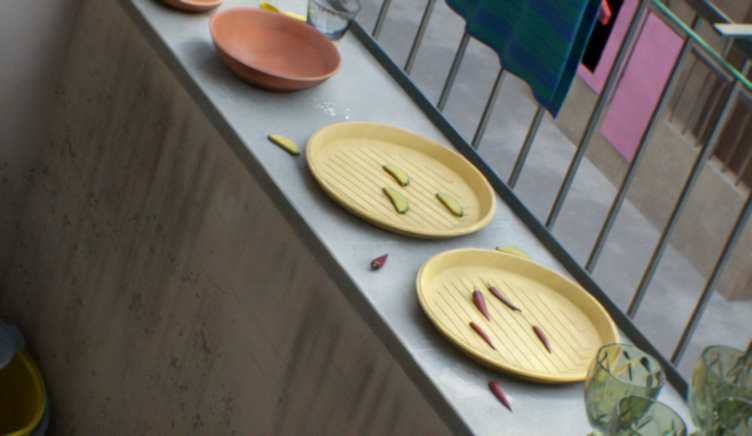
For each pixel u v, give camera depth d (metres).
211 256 3.312
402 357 2.864
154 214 3.460
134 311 3.533
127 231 3.541
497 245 3.159
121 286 3.568
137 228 3.512
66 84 3.705
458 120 12.764
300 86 3.306
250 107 3.280
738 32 2.399
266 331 3.184
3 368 3.859
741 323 11.765
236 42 3.406
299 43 3.443
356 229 3.073
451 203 3.195
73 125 3.690
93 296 3.656
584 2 2.598
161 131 3.428
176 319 3.415
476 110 12.948
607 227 3.087
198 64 3.344
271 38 3.442
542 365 2.913
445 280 3.019
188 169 3.360
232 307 3.265
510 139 12.765
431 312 2.890
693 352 11.348
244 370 3.243
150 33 3.412
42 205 3.808
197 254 3.348
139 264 3.511
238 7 3.422
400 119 3.400
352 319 2.988
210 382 3.332
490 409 2.795
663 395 2.954
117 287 3.580
